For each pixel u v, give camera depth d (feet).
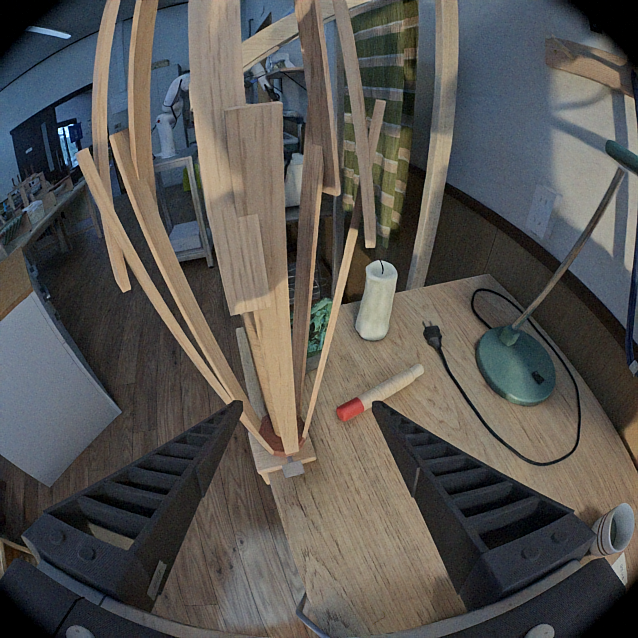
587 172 0.931
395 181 2.134
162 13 6.376
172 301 5.881
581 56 0.480
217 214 0.257
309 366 1.324
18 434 2.240
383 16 1.278
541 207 1.294
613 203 0.835
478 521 0.168
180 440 0.330
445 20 0.898
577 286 1.238
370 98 1.946
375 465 1.049
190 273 6.591
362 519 0.896
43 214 4.845
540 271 1.531
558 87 0.808
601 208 0.647
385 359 1.422
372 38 1.533
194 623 1.853
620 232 0.848
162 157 5.031
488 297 1.754
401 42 1.306
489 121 1.479
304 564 0.777
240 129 0.199
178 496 0.215
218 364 0.755
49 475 2.758
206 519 2.944
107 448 3.485
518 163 1.413
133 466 0.243
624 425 0.917
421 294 1.770
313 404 0.812
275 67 4.004
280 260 0.323
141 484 0.235
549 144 1.107
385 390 1.221
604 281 1.042
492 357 1.332
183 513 0.218
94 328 5.337
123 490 0.198
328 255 5.942
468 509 0.206
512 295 1.841
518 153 1.376
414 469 0.278
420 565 0.741
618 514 0.520
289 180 3.780
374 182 2.435
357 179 2.668
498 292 1.794
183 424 3.911
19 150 7.484
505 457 1.004
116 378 4.436
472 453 1.043
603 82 0.469
